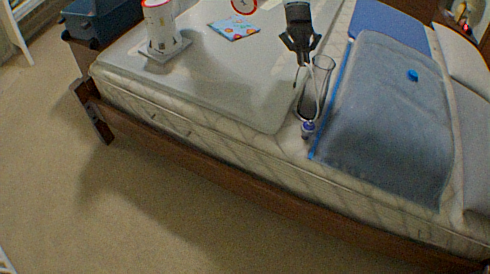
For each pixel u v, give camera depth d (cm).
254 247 103.9
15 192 106.2
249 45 99.9
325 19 118.0
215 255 101.1
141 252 99.0
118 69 90.7
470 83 88.2
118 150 129.8
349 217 80.4
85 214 106.4
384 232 72.6
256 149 75.4
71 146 129.4
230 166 92.3
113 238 101.3
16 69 178.8
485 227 52.7
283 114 79.2
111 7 96.9
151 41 89.4
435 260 66.9
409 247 68.3
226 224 109.9
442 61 108.8
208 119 78.4
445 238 61.4
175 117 84.4
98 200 111.8
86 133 135.5
